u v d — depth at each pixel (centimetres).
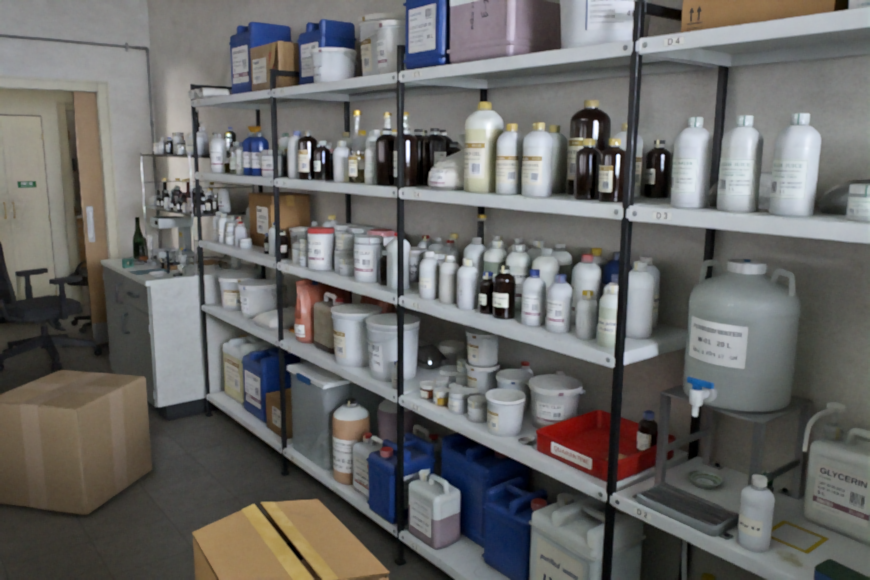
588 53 193.8
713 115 215.1
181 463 390.7
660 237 234.0
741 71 206.9
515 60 215.2
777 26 153.8
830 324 195.0
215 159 418.6
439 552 278.8
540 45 227.8
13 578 285.3
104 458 343.1
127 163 608.8
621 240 191.6
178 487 363.0
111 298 500.5
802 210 160.9
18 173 684.2
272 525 120.8
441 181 255.7
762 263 189.8
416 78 253.7
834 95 188.0
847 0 156.0
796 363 203.4
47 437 330.2
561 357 274.1
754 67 203.8
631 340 213.6
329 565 105.6
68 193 740.9
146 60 605.8
